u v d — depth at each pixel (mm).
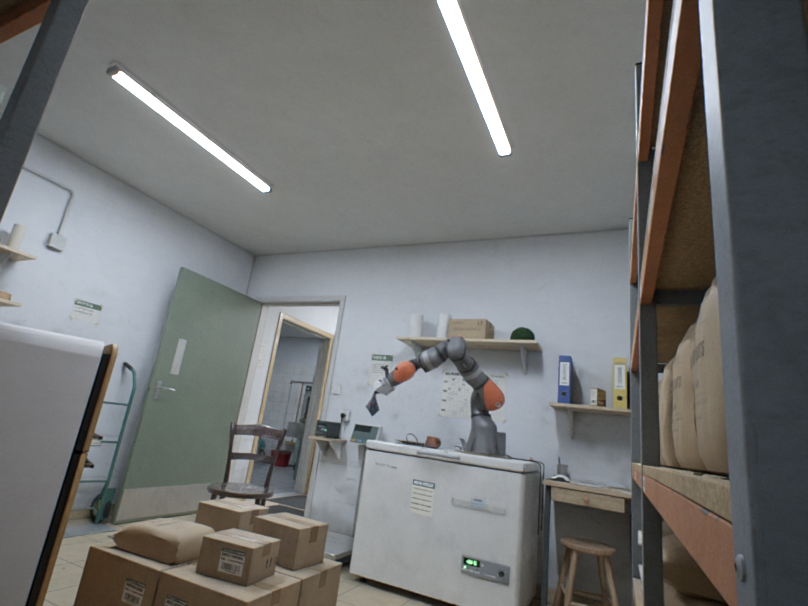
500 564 2439
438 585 2547
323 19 1934
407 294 3994
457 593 2493
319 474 3839
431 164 2869
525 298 3524
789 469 165
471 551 2526
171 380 3724
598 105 2207
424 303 3894
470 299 3721
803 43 207
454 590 2504
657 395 995
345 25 1949
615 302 3232
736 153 205
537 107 2272
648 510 941
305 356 9455
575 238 3495
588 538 2882
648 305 1056
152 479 3573
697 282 990
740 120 208
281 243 4520
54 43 725
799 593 155
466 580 2493
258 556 1561
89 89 2583
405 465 2836
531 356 3373
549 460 3112
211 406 4110
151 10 2002
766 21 217
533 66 2031
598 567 2618
